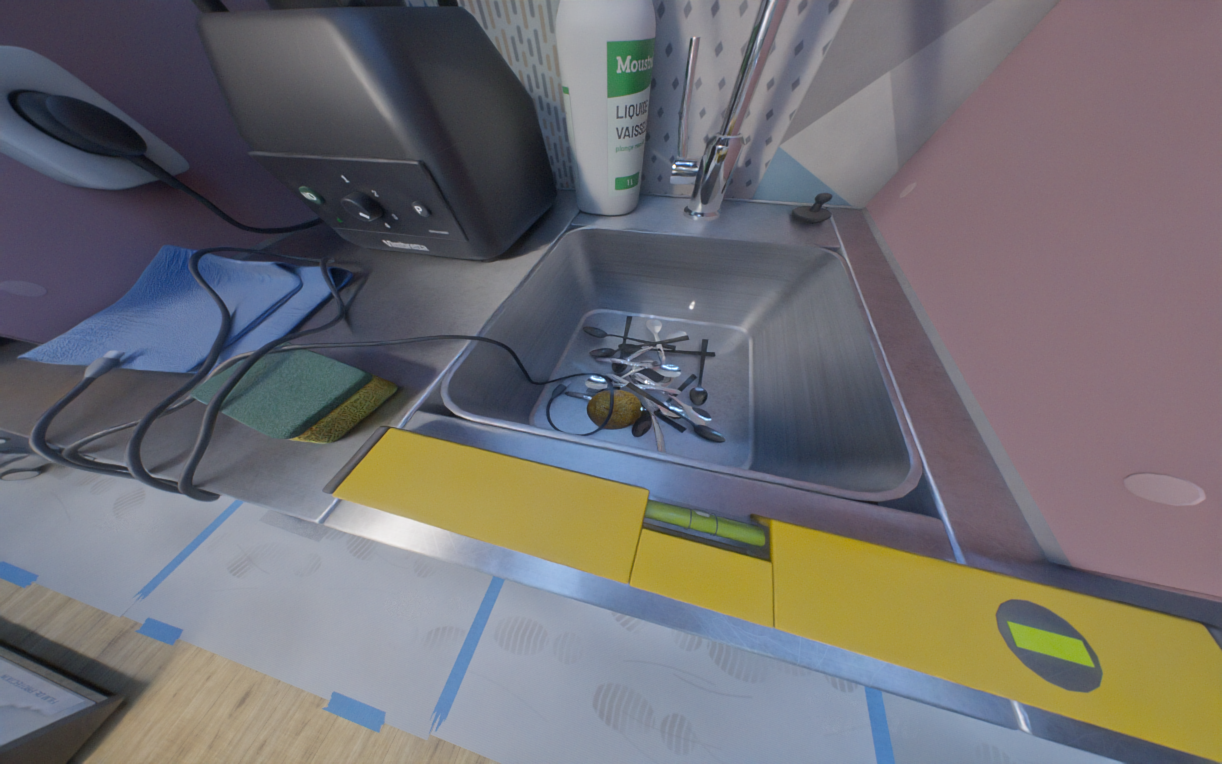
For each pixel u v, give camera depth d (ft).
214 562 3.069
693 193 1.053
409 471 0.453
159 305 0.809
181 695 2.468
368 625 2.723
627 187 1.034
